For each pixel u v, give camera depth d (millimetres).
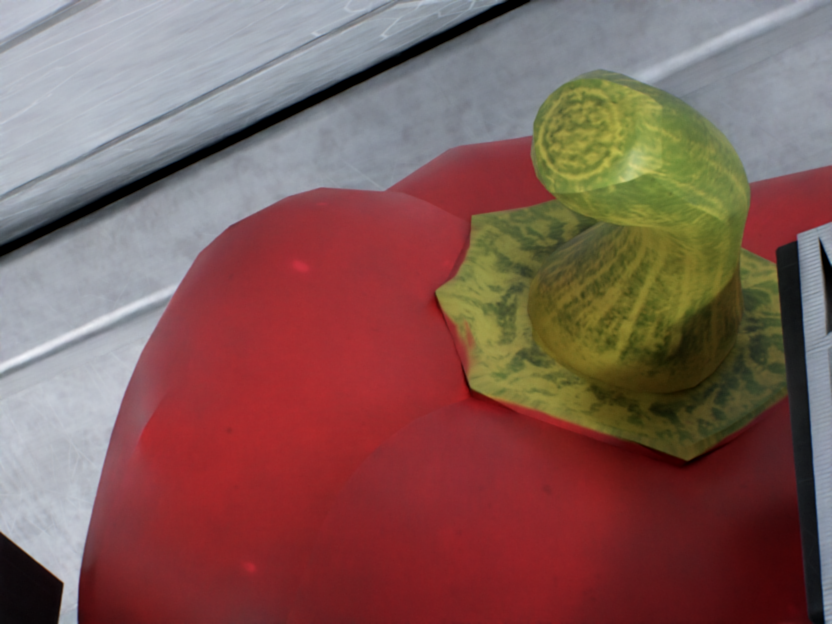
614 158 156
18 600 206
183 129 380
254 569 183
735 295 184
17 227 421
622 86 158
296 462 180
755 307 193
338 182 402
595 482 176
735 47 372
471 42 388
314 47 348
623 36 377
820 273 173
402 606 175
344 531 179
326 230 190
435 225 196
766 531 175
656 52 375
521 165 205
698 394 186
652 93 158
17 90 276
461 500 175
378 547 177
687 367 184
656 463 181
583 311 184
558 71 383
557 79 383
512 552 172
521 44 384
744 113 454
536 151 160
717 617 171
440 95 392
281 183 407
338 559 179
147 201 419
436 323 188
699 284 177
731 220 168
